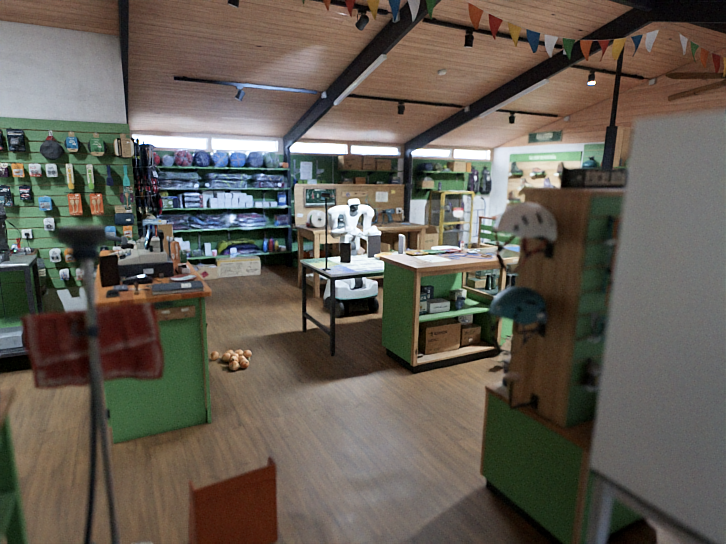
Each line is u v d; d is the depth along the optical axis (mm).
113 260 2956
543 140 8841
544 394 2056
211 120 6784
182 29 4446
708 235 1107
